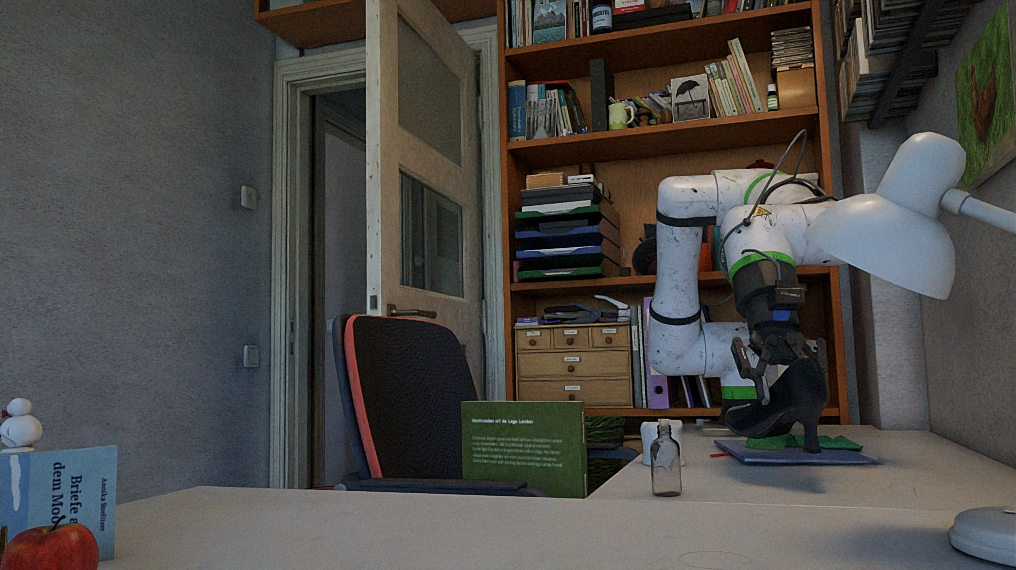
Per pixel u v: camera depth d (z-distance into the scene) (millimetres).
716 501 973
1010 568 642
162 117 2440
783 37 2164
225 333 2669
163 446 2365
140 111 2353
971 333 1408
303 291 2997
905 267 741
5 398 1881
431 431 1531
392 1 2063
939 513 868
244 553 758
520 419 1344
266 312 2898
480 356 2624
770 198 1490
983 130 1195
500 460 1361
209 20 2681
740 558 694
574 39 2347
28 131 1983
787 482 1106
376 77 1962
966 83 1279
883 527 805
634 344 2213
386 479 1190
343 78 2969
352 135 3685
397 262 2004
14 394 1904
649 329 1863
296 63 2994
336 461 4278
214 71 2691
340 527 870
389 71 2019
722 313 2397
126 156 2290
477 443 1392
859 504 931
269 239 2942
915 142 767
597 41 2324
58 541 595
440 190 2359
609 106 2302
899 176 772
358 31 2853
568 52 2401
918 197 762
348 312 4344
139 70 2358
